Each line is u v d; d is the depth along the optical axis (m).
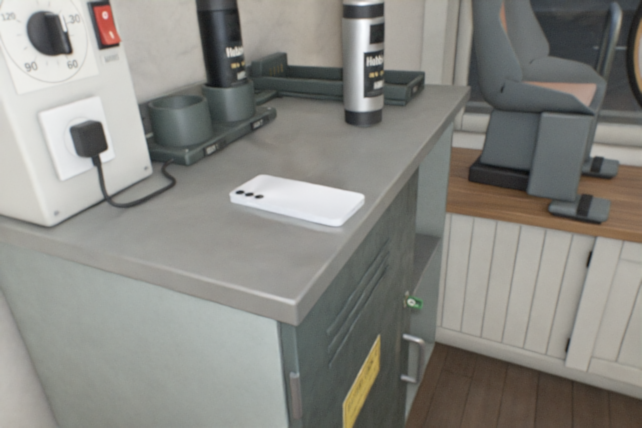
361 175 0.703
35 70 0.546
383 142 0.823
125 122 0.671
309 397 0.547
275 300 0.458
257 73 1.141
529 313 1.376
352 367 0.680
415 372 1.395
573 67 1.354
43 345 0.732
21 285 0.679
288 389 0.525
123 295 0.581
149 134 0.916
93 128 0.587
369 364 0.757
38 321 0.705
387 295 0.793
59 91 0.577
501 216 1.245
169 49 0.949
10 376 0.764
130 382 0.667
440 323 1.522
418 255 1.247
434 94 1.087
